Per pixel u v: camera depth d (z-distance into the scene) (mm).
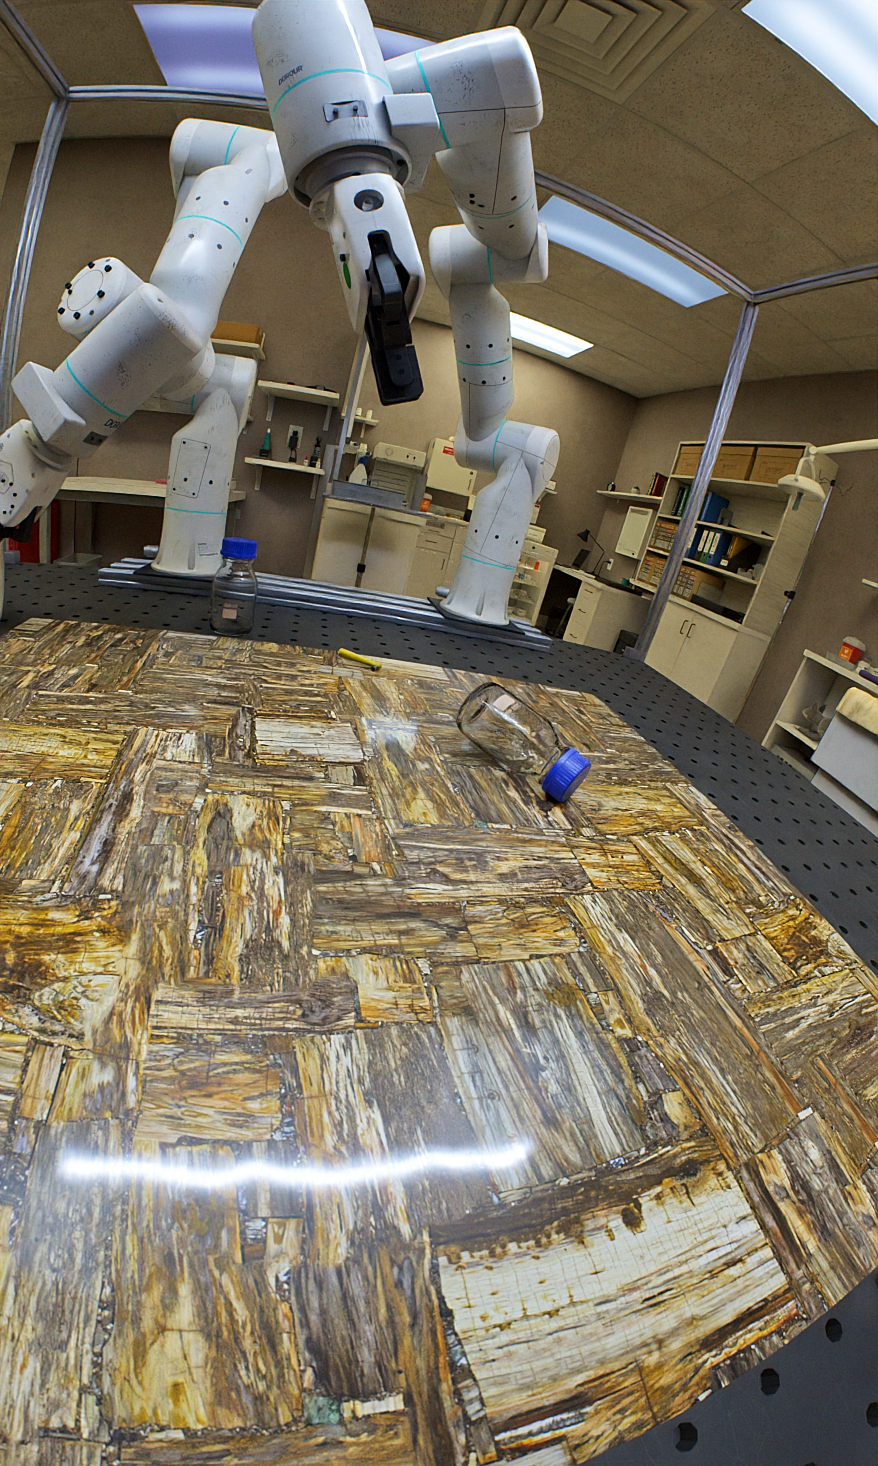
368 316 286
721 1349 107
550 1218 163
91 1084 170
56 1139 144
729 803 597
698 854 463
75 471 2082
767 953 346
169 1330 98
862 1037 271
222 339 1755
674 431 3705
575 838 441
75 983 210
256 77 913
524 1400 95
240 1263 127
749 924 376
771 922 384
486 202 371
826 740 883
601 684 950
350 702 588
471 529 963
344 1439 78
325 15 135
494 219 410
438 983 273
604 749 647
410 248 240
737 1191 175
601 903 367
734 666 2817
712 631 2906
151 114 1059
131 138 1200
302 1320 114
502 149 277
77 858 281
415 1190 169
